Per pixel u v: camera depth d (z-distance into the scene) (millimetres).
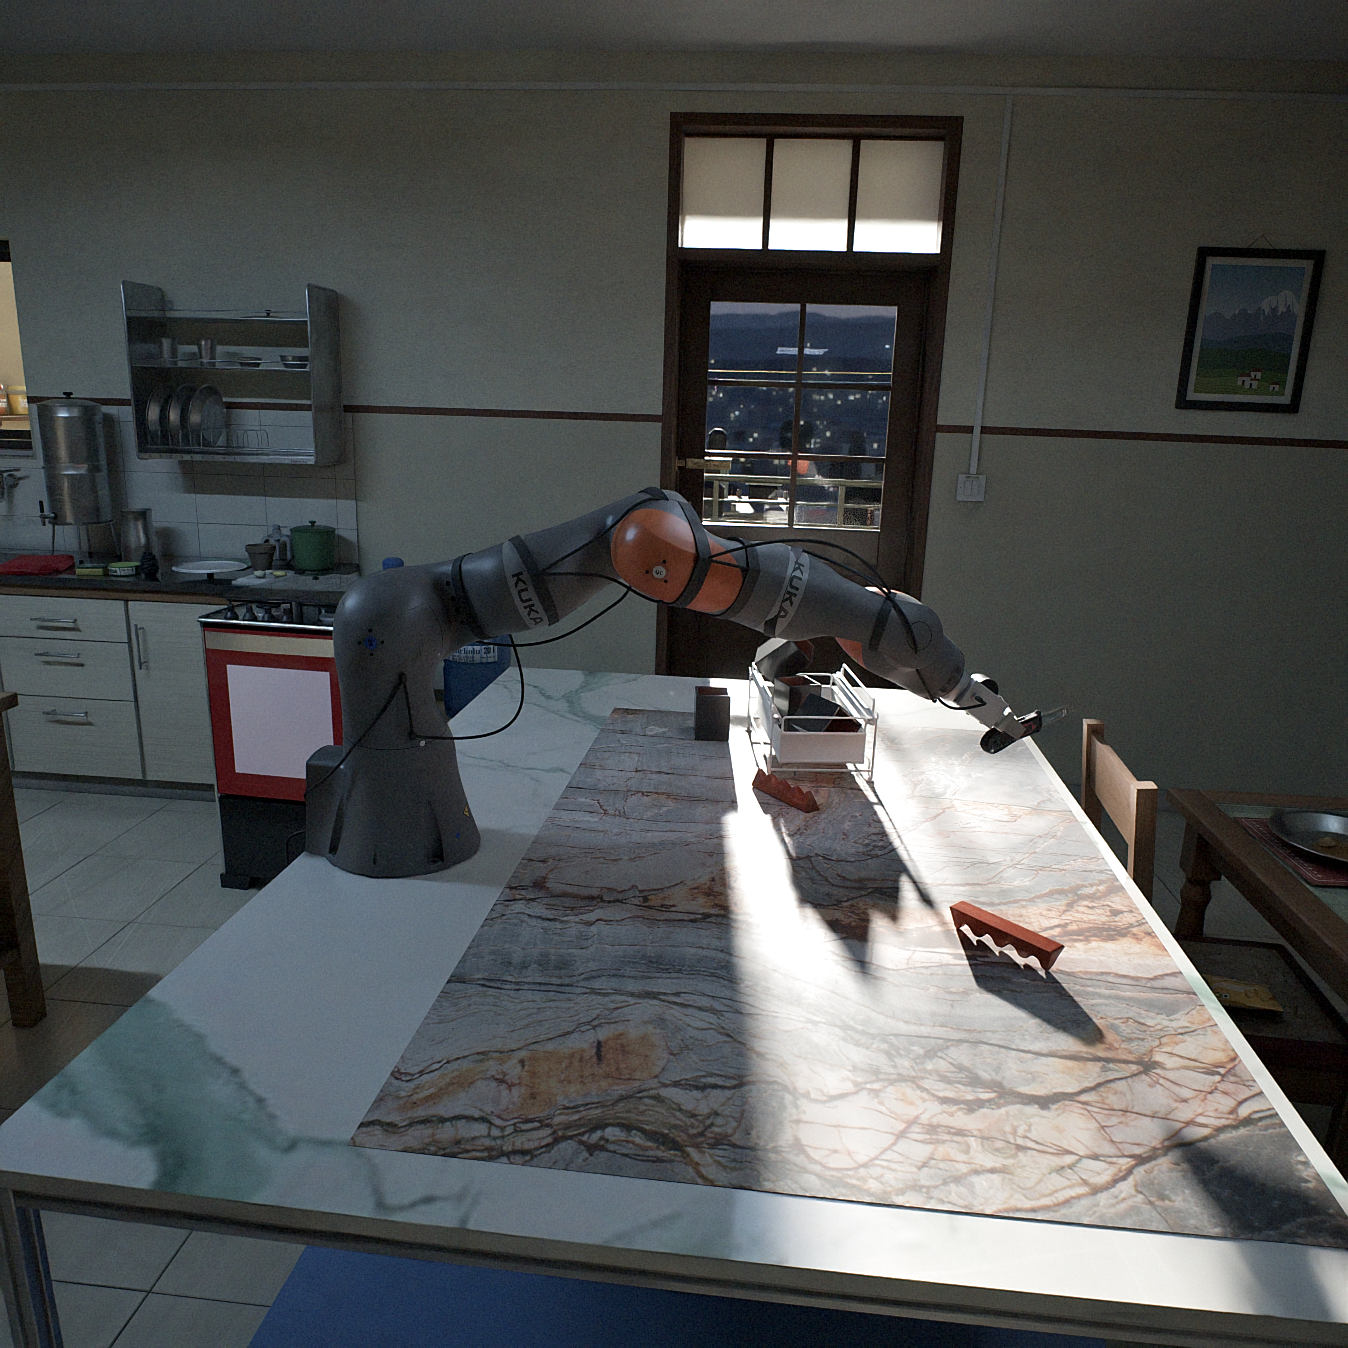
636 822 1749
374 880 1508
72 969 2728
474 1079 1071
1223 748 4024
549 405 3921
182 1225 925
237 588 3587
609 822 1745
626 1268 889
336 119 3728
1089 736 2053
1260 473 3753
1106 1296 827
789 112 3590
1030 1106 1056
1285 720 3974
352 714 1485
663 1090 1064
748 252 3714
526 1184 930
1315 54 3345
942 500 3881
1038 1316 853
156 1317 1700
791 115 3587
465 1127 999
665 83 3590
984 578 3940
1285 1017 1858
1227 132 3482
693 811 1805
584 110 3647
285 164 3783
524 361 3888
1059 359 3717
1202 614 3901
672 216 3706
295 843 3126
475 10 3251
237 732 3061
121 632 3695
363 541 4123
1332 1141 1792
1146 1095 1078
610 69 3606
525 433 3956
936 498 3881
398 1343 1422
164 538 4186
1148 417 3739
